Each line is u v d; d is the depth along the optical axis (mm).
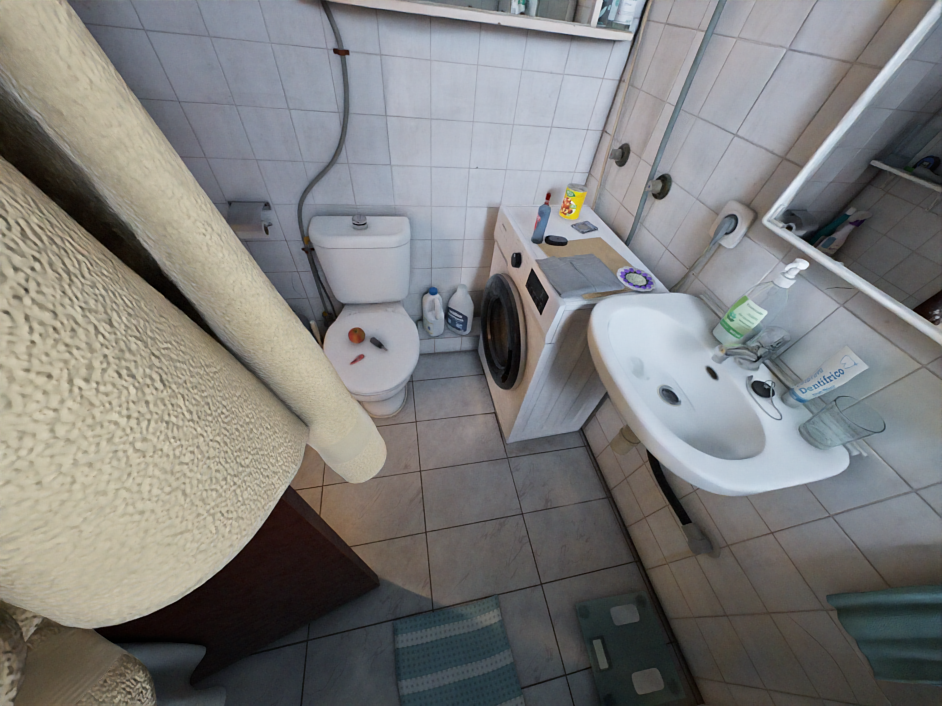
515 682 1005
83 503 98
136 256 206
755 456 592
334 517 1260
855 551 632
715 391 747
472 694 983
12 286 81
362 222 1229
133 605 119
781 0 672
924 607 526
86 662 181
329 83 1008
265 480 173
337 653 1015
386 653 1027
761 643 829
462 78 1062
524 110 1164
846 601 620
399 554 1203
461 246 1532
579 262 1004
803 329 684
